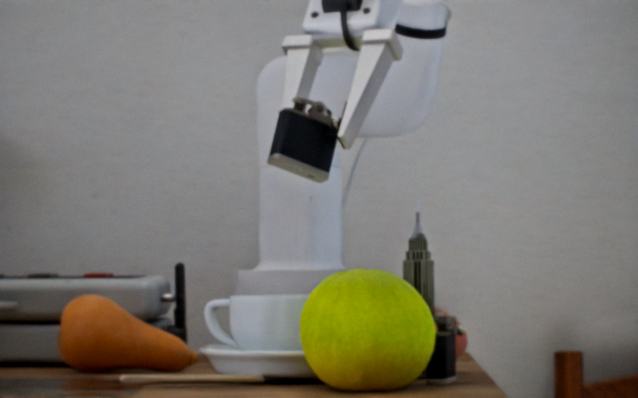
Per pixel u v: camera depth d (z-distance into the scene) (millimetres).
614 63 1687
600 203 1681
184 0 1717
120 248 1708
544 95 1690
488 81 1694
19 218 1716
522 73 1692
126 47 1718
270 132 1507
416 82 1517
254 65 1709
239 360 1234
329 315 1134
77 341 1350
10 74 1724
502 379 1678
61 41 1722
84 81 1719
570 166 1685
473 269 1685
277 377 1231
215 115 1709
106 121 1715
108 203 1711
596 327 1675
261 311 1247
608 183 1682
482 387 1174
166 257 1704
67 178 1715
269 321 1244
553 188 1685
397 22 1530
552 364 1676
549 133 1688
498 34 1696
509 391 1677
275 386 1212
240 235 1701
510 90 1692
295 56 1174
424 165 1694
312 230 1494
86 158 1715
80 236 1711
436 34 1505
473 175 1690
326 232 1501
